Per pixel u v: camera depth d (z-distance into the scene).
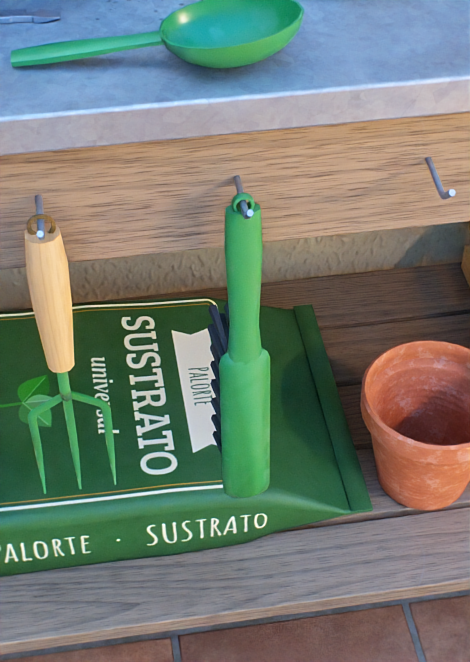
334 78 0.790
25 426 1.301
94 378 1.355
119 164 0.827
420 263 1.676
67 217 0.853
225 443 0.980
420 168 0.872
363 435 1.429
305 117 0.793
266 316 1.481
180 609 1.259
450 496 1.334
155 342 1.399
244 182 0.856
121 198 0.848
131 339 1.401
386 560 1.302
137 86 0.783
